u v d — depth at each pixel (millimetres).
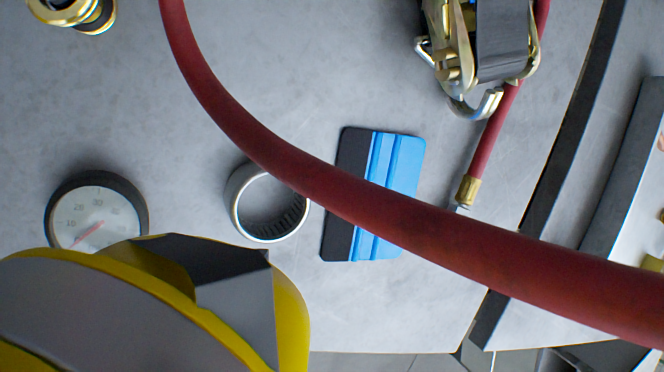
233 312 59
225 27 206
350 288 296
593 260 61
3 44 148
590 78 420
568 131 425
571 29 355
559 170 420
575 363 998
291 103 237
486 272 72
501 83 322
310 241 268
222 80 213
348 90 254
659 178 565
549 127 371
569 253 64
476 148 317
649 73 469
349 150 261
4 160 161
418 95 282
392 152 276
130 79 188
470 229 78
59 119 173
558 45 350
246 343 57
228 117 143
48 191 178
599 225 452
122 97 188
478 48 222
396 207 90
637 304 52
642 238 588
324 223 270
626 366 949
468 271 75
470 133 318
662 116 412
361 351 321
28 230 175
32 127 167
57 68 167
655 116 428
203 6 197
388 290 317
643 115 443
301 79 236
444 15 220
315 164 114
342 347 309
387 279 313
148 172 204
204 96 153
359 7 243
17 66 155
